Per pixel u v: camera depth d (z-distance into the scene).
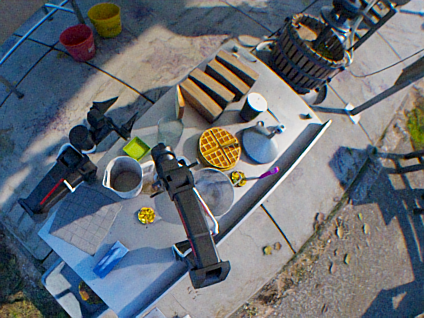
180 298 1.706
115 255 0.855
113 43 1.239
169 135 0.737
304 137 0.522
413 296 0.700
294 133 0.538
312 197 1.118
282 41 0.399
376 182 0.739
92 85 1.433
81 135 0.548
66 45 1.148
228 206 0.699
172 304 1.739
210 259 0.446
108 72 1.356
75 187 0.830
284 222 1.273
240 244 1.447
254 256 1.429
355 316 1.139
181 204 0.458
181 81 0.641
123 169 0.799
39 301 2.112
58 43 1.355
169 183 0.457
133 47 1.209
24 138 1.737
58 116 1.593
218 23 0.848
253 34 0.769
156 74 1.253
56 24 1.274
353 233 1.010
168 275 0.894
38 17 1.273
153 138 0.761
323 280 1.236
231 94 0.546
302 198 1.159
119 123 1.480
